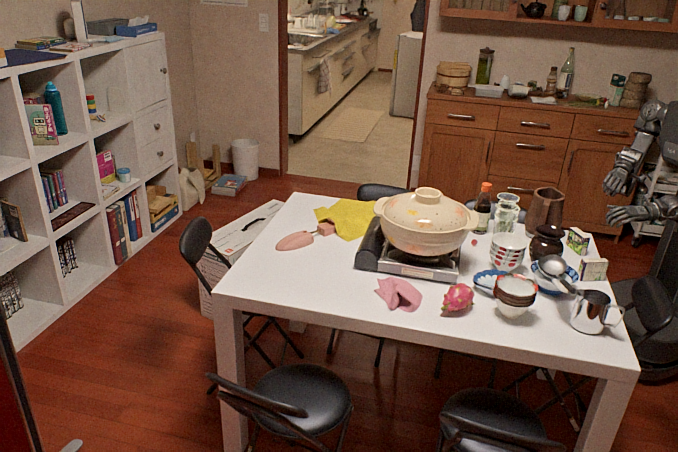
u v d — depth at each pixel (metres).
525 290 1.583
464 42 3.584
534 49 3.502
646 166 3.509
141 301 2.752
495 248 1.759
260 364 2.377
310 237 1.912
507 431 1.222
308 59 4.853
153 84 3.095
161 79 3.168
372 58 7.883
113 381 2.247
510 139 3.391
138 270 3.008
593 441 1.540
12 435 1.717
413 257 1.766
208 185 4.069
